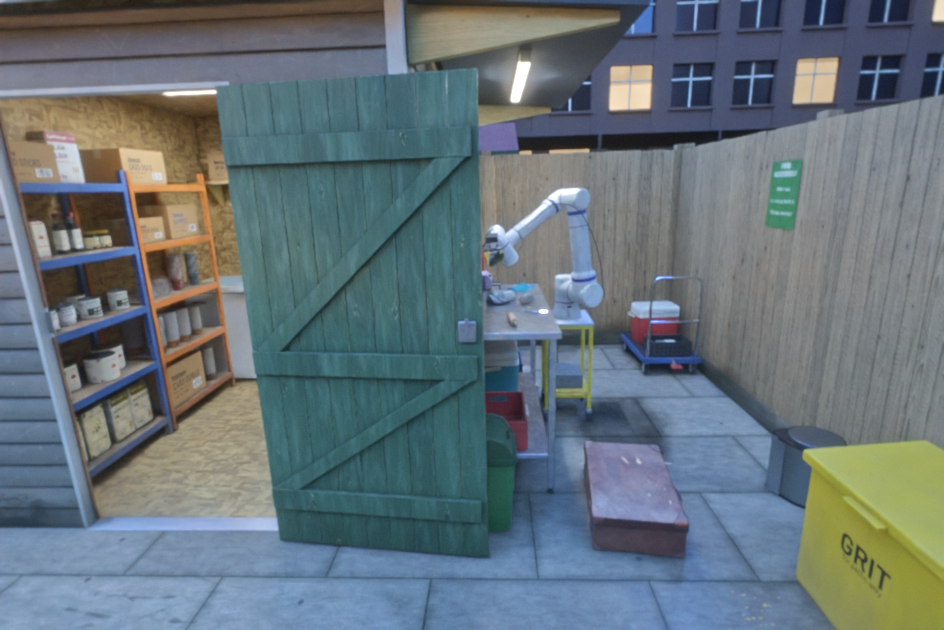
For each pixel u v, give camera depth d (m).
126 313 2.963
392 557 2.165
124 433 3.007
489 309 2.843
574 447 3.035
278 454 2.160
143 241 3.213
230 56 1.871
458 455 2.028
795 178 2.817
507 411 2.954
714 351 3.904
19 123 2.754
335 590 1.994
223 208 4.551
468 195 1.765
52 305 2.652
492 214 4.714
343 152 1.776
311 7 1.812
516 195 4.664
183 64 1.880
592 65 2.760
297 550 2.225
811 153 2.680
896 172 2.117
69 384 2.714
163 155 3.958
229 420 3.535
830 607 1.781
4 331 2.182
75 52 1.885
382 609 1.896
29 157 2.431
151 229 3.292
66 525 2.418
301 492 2.168
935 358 1.947
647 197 4.615
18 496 2.390
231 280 4.303
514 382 3.147
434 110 1.712
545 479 2.711
